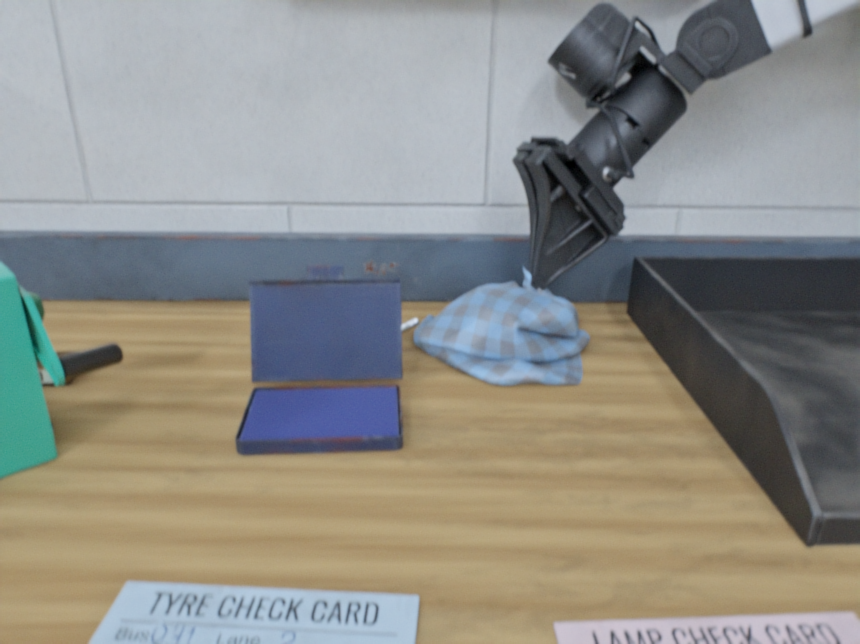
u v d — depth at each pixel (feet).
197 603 1.102
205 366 1.884
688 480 1.434
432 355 1.940
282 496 1.368
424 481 1.419
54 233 2.247
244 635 1.046
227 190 2.276
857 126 2.234
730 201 2.325
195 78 2.136
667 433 1.601
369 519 1.308
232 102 2.166
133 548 1.227
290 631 1.054
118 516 1.306
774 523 1.312
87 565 1.187
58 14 2.057
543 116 2.202
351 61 2.125
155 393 1.743
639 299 2.141
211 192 2.278
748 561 1.217
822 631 1.067
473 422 1.634
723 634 1.059
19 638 1.045
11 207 2.284
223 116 2.183
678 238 2.287
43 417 1.428
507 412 1.679
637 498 1.377
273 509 1.331
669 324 1.897
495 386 1.800
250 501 1.353
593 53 1.890
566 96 2.179
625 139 1.890
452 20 2.085
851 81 2.178
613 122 1.844
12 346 1.346
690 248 2.285
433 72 2.143
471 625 1.079
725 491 1.401
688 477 1.444
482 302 1.927
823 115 2.218
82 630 1.060
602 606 1.118
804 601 1.133
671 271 2.205
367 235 2.272
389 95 2.167
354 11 2.070
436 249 2.269
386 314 1.729
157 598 1.111
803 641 1.049
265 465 1.464
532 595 1.138
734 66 1.778
